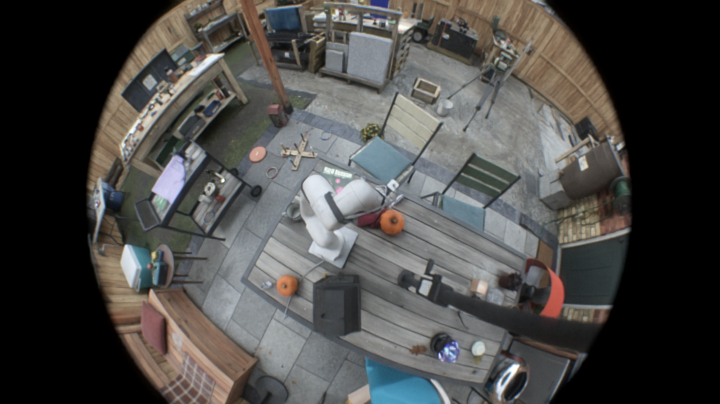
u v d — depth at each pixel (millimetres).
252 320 1287
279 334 1263
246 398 977
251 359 1095
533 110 2493
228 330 1227
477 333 688
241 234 1550
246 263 1460
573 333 76
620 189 581
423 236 860
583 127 2259
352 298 501
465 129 2042
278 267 789
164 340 723
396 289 772
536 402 455
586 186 1062
